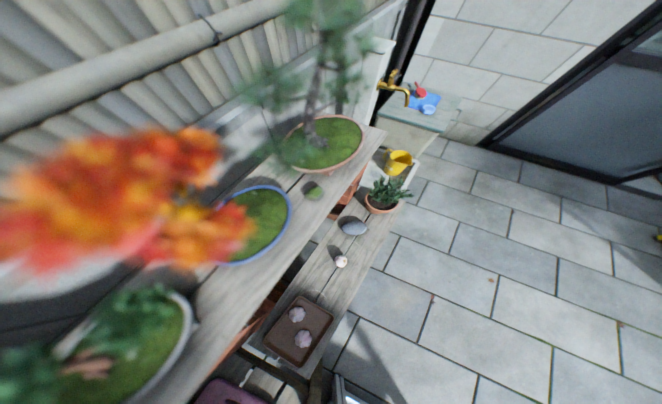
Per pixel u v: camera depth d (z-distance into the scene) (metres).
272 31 0.496
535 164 1.514
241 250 0.315
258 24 0.455
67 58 0.261
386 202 0.653
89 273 0.421
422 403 0.818
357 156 0.477
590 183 1.438
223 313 0.304
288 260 0.348
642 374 0.889
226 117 0.486
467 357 0.900
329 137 0.431
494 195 1.357
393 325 0.953
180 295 0.285
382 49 0.595
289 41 0.567
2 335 0.351
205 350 0.281
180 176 0.174
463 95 1.269
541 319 0.987
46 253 0.102
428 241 1.174
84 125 0.312
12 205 0.114
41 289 0.363
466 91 1.240
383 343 0.916
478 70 1.114
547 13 0.833
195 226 0.172
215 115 0.482
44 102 0.256
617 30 0.800
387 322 0.959
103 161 0.112
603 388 0.860
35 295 0.360
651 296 1.058
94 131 0.325
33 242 0.100
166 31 0.330
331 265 0.702
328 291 0.659
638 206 1.350
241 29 0.419
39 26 0.234
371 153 0.484
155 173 0.129
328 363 0.874
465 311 0.993
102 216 0.110
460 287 1.050
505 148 1.504
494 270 1.101
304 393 0.618
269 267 0.341
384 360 0.885
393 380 0.851
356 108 0.850
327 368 0.868
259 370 0.638
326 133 0.437
